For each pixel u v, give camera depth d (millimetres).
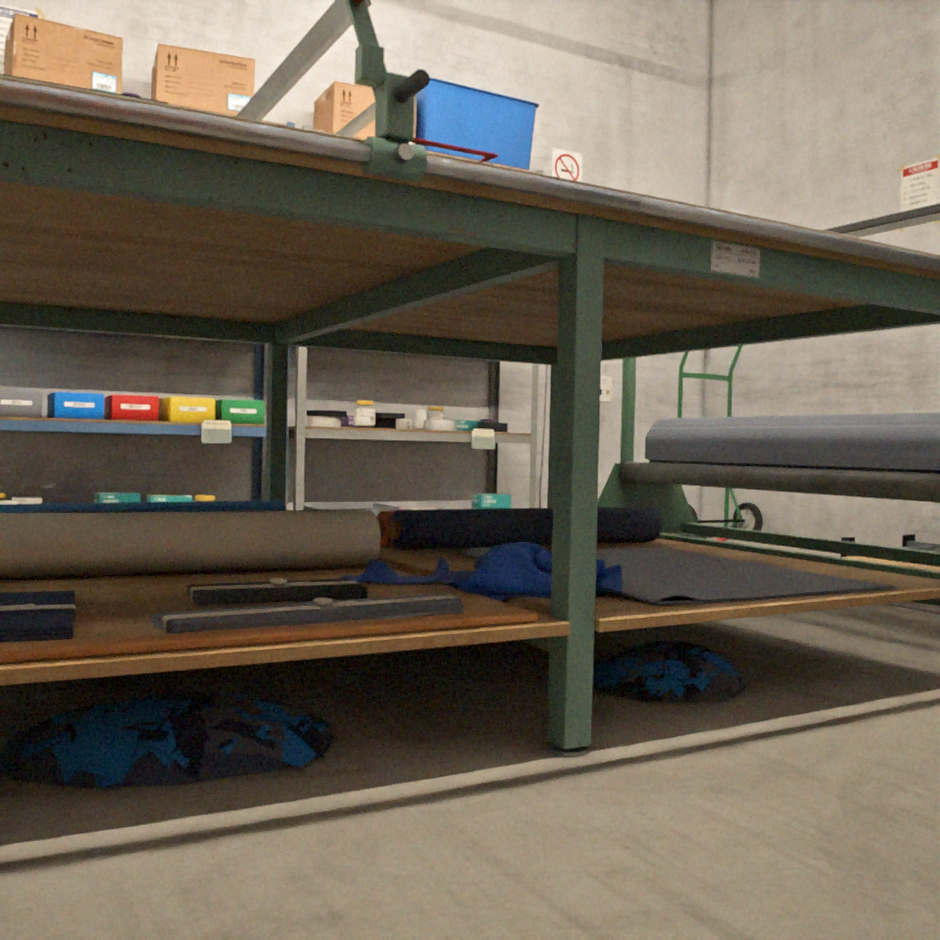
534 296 2152
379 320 2630
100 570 1696
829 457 2652
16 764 1263
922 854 1067
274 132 1040
